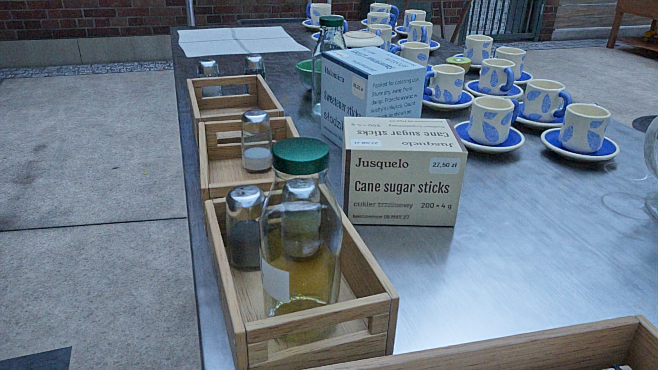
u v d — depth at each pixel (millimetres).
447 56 1261
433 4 4963
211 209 477
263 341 352
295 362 372
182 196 2385
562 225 583
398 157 532
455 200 558
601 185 673
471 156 743
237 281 469
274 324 348
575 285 489
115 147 2845
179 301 1751
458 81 889
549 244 549
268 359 363
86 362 1508
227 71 1095
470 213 601
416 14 1400
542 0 5301
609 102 3772
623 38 5259
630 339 377
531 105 836
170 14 4305
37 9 4005
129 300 1749
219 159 694
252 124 627
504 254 530
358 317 372
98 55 4277
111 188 2434
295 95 966
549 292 479
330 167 699
